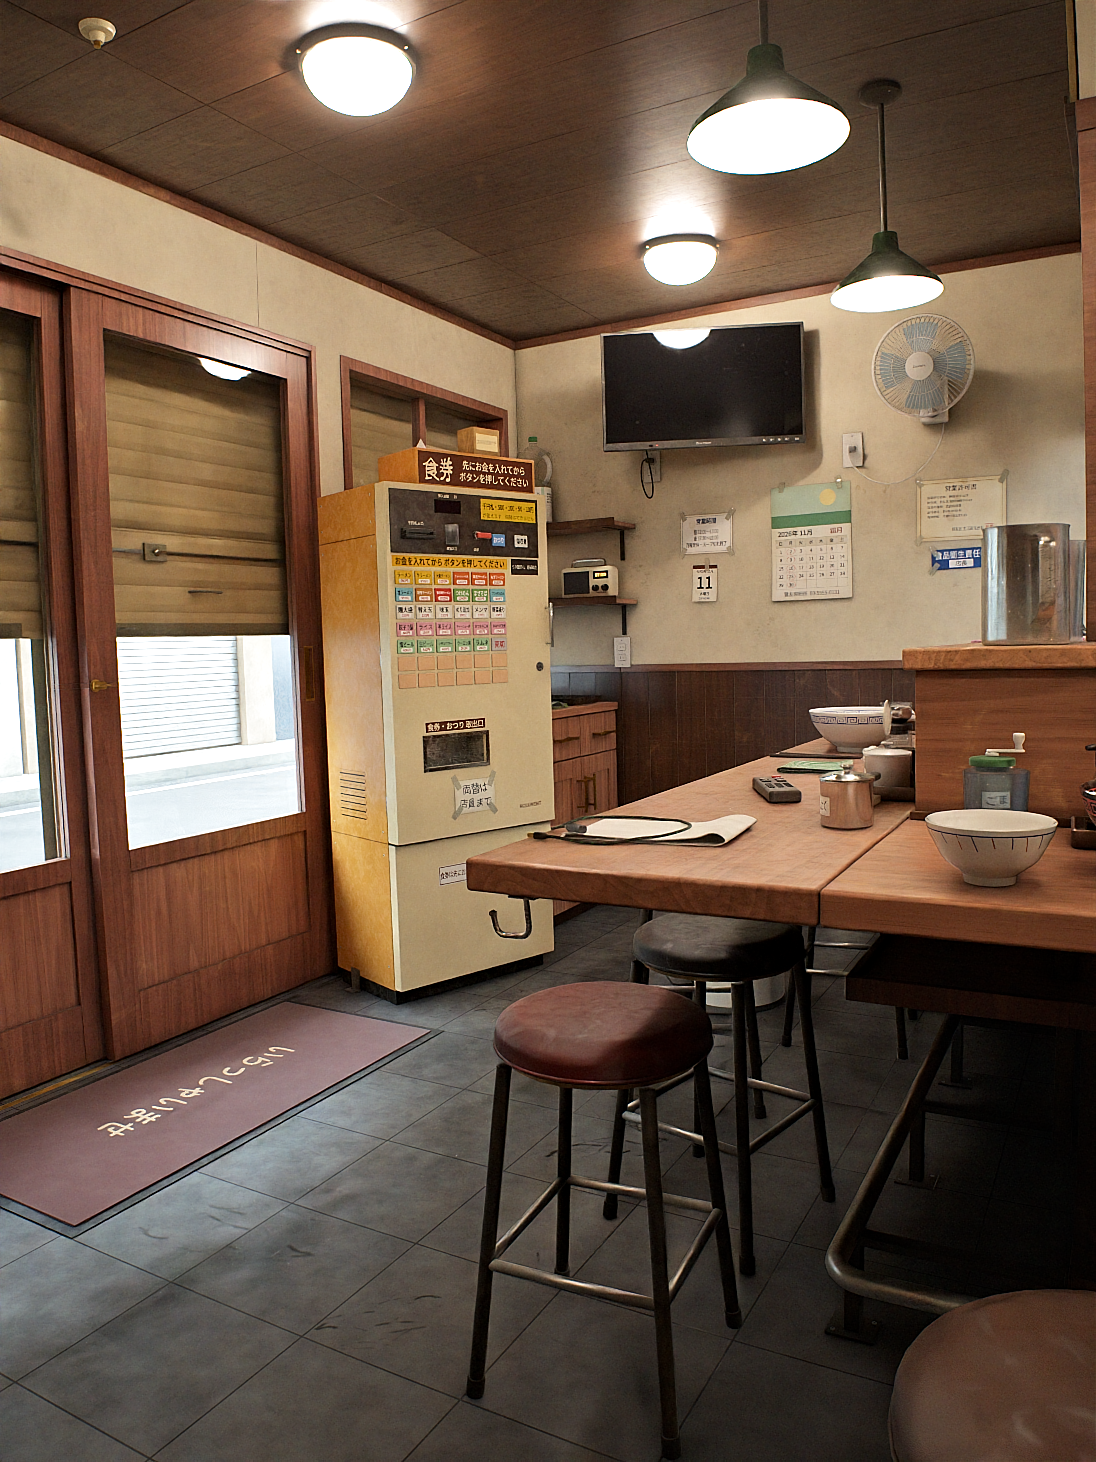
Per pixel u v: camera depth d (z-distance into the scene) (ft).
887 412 12.076
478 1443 4.478
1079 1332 2.443
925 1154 6.958
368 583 10.073
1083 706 4.219
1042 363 11.219
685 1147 7.207
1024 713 4.334
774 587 12.870
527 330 13.886
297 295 10.693
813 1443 4.404
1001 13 6.759
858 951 11.624
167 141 8.278
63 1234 6.203
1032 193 9.700
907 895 3.253
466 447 10.938
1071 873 3.458
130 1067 8.781
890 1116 7.551
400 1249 6.039
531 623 10.958
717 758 13.461
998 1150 6.958
